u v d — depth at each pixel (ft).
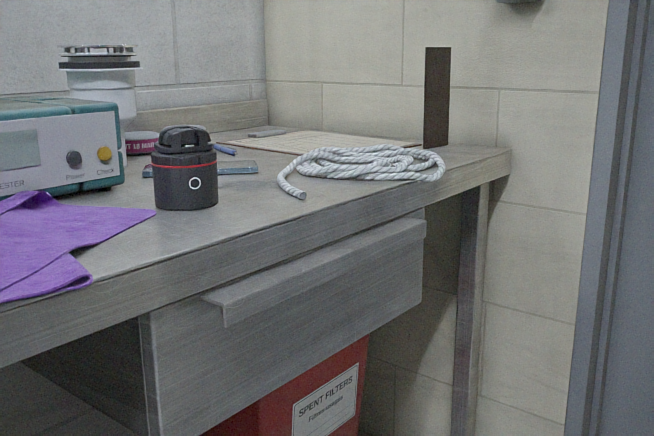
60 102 2.541
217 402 2.064
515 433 4.008
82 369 2.156
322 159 3.113
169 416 1.911
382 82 4.093
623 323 3.691
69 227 2.052
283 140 3.893
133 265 1.708
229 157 3.386
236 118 4.501
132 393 1.974
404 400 4.529
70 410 3.879
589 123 3.336
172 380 1.898
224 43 4.374
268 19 4.597
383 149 3.366
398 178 2.751
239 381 2.132
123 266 1.700
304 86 4.513
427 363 4.332
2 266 1.642
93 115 2.463
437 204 4.022
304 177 2.848
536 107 3.495
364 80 4.178
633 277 3.602
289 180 2.786
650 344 3.619
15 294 1.476
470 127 3.769
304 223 2.239
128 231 2.027
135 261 1.740
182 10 4.059
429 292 4.200
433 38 3.802
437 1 3.736
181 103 4.169
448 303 4.124
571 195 3.474
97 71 2.874
